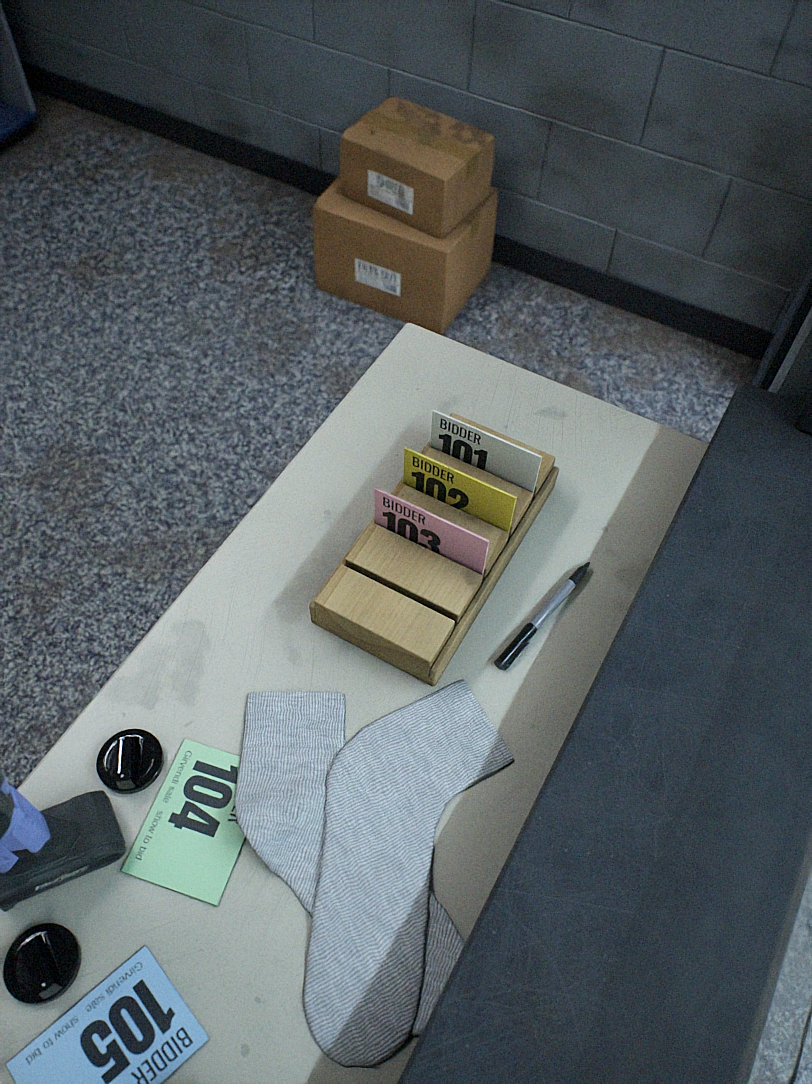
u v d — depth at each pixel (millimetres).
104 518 1929
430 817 651
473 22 1988
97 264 2410
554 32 1909
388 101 2128
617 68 1896
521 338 2272
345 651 731
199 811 652
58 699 1686
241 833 643
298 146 2509
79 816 623
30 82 2881
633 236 2172
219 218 2534
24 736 1643
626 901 571
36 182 2617
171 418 2097
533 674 722
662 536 802
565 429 874
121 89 2702
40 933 598
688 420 2120
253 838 619
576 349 2252
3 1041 568
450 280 2152
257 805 638
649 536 802
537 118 2075
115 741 675
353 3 2101
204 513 1941
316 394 2149
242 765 668
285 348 2237
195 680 714
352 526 803
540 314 2325
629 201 2109
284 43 2281
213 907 616
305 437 2070
